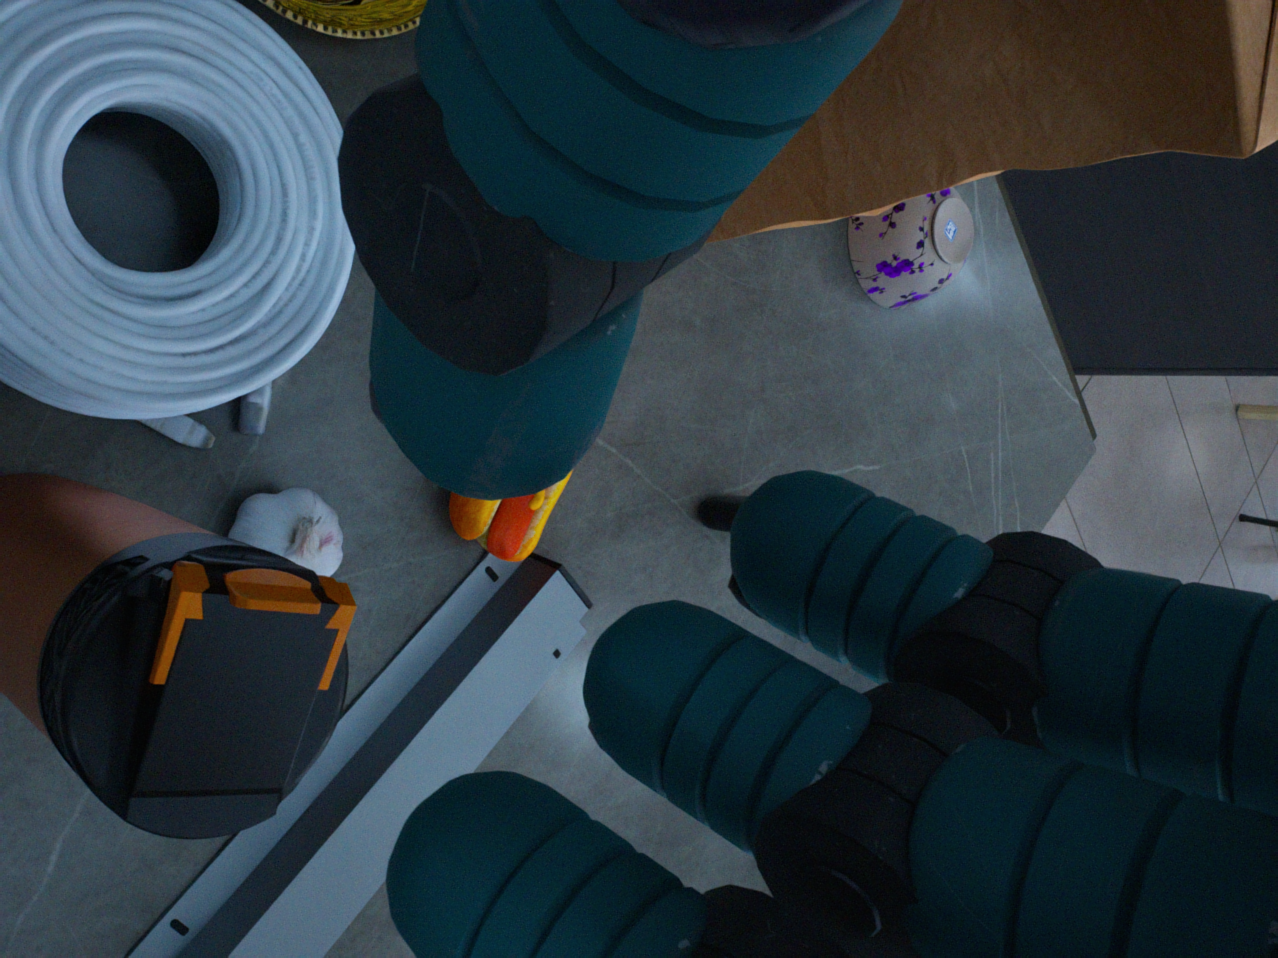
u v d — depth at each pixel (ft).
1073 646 0.479
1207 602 0.466
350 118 0.376
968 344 2.783
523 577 1.957
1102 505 9.047
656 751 0.484
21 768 1.512
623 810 2.182
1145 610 0.473
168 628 0.815
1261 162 5.601
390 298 0.415
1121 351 6.931
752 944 0.387
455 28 0.327
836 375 2.485
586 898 0.400
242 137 1.464
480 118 0.331
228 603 0.830
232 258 1.478
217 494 1.652
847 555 0.546
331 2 1.702
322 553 1.619
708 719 0.471
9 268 1.299
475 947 0.403
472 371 0.406
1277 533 11.157
